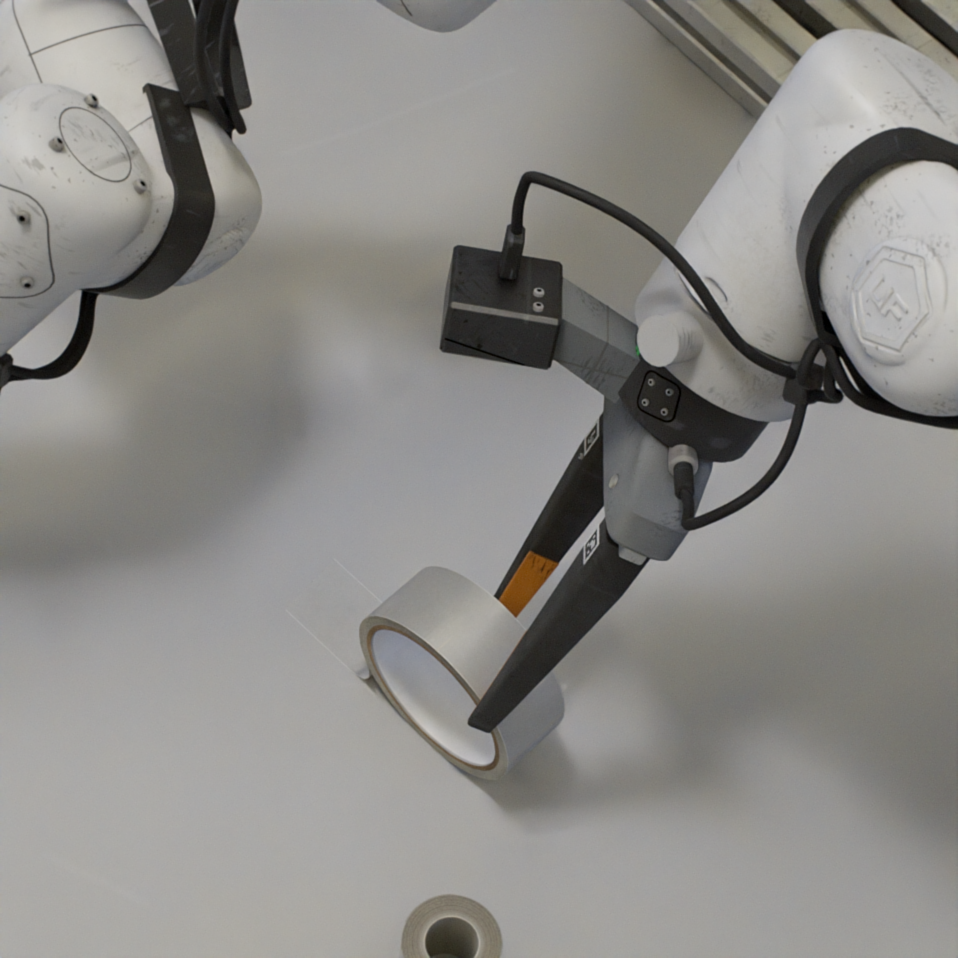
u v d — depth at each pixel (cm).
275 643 100.4
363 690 99.4
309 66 118.9
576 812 97.0
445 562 103.2
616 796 97.5
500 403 108.2
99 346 108.3
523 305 78.5
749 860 96.3
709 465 81.0
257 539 103.2
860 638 102.6
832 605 103.4
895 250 68.1
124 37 88.4
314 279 111.4
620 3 123.0
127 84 87.7
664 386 79.3
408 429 107.0
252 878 94.3
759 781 98.4
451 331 78.6
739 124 118.8
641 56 121.0
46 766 96.4
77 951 92.0
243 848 95.0
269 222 113.1
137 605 100.9
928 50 117.3
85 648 99.5
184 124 88.1
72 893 93.4
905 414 72.3
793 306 75.2
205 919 93.2
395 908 94.0
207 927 93.0
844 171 70.2
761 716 100.1
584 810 97.0
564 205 115.0
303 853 95.1
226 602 101.3
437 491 105.2
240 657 99.9
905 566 104.8
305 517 104.0
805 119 72.6
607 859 95.9
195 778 96.6
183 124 88.0
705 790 97.9
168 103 88.0
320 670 99.8
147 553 102.4
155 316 109.5
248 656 99.9
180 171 86.4
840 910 95.3
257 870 94.5
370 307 110.7
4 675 98.5
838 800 98.1
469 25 121.3
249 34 119.8
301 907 93.8
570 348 79.7
